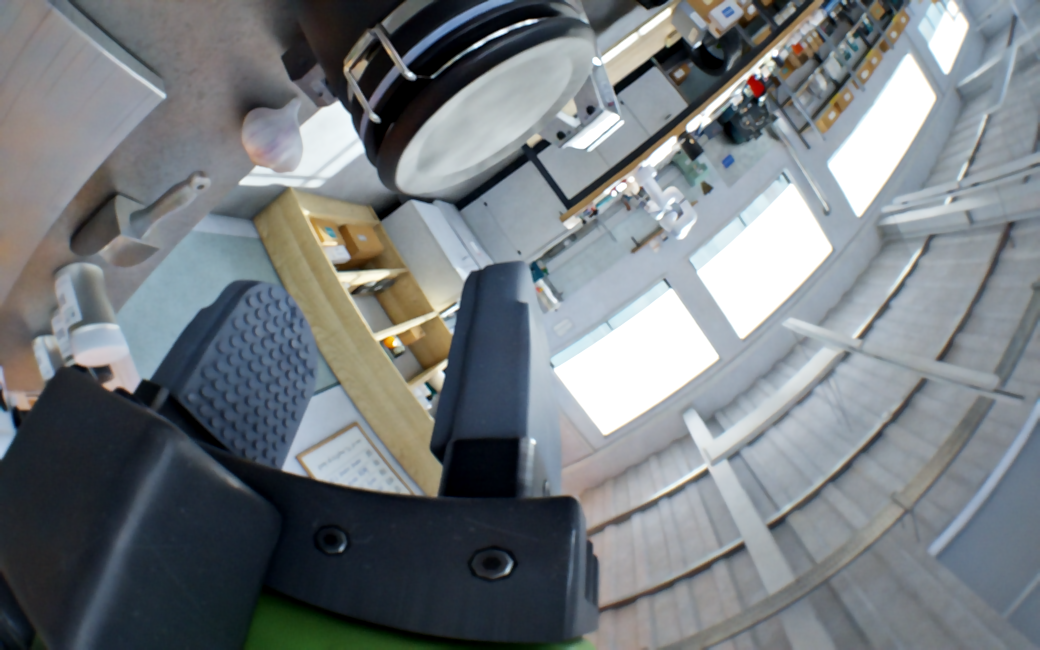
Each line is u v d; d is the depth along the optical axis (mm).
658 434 4061
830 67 4186
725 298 4384
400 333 2649
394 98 154
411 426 1882
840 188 4243
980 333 1191
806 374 2211
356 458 1618
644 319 4539
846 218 4137
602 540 2735
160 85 245
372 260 3141
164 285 1368
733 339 4172
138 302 1167
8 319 229
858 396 2155
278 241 2253
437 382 2440
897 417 1482
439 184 215
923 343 1854
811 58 4649
